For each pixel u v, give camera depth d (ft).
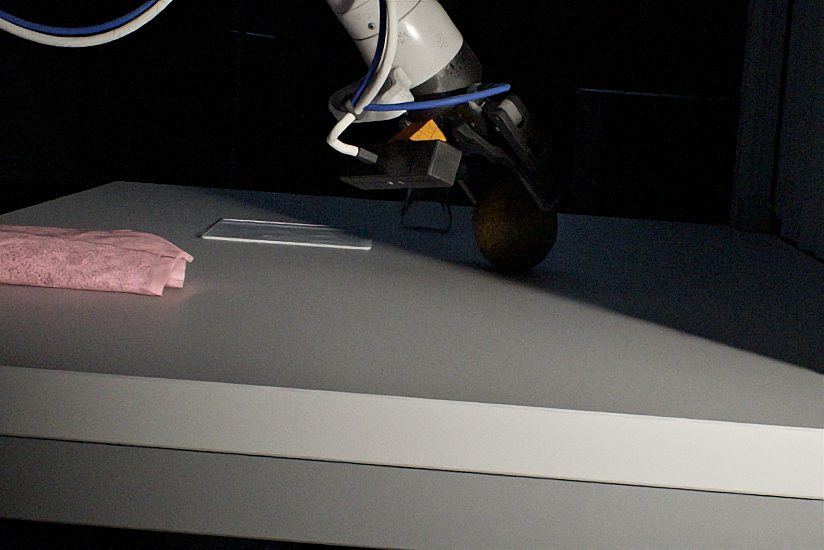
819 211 5.989
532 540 2.967
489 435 2.917
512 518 2.965
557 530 2.964
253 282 4.261
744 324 4.129
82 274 3.877
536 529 2.965
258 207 6.386
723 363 3.519
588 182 16.586
